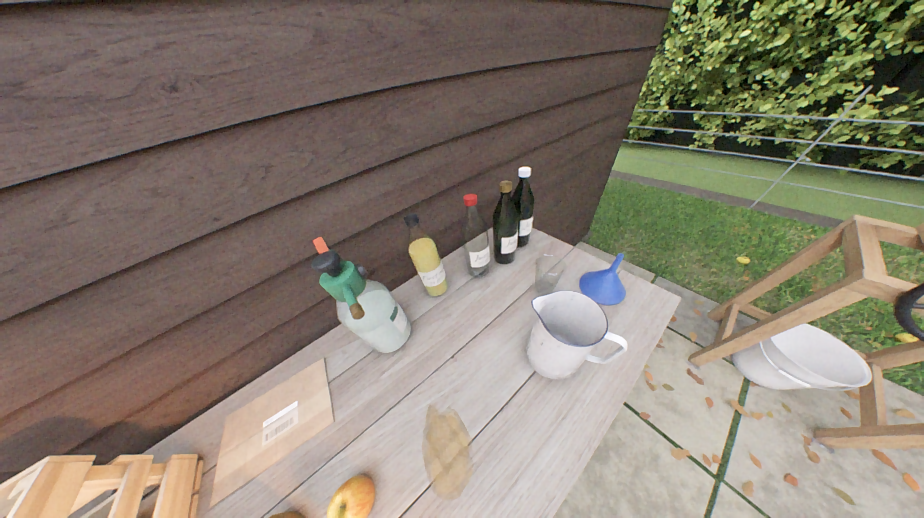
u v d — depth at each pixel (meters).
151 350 0.342
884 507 0.602
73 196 0.222
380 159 0.429
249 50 0.252
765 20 1.792
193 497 0.322
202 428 0.408
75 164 0.210
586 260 0.596
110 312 0.287
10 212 0.200
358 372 0.455
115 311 0.290
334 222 0.439
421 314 0.545
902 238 0.573
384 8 0.312
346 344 0.510
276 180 0.339
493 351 0.448
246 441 0.379
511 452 0.323
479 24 0.411
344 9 0.286
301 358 0.499
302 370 0.472
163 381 0.373
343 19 0.291
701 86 2.366
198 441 0.391
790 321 0.642
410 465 0.329
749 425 0.811
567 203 1.202
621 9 0.651
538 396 0.374
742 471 0.725
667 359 1.044
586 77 0.716
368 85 0.350
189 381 0.408
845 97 1.729
